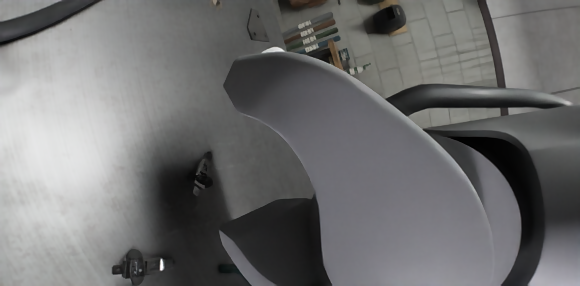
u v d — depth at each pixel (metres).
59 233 0.060
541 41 0.999
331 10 1.637
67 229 0.065
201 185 0.150
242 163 0.228
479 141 0.062
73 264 0.061
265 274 0.065
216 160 0.190
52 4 0.055
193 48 0.182
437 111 1.534
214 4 0.212
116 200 0.096
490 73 1.239
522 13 1.014
